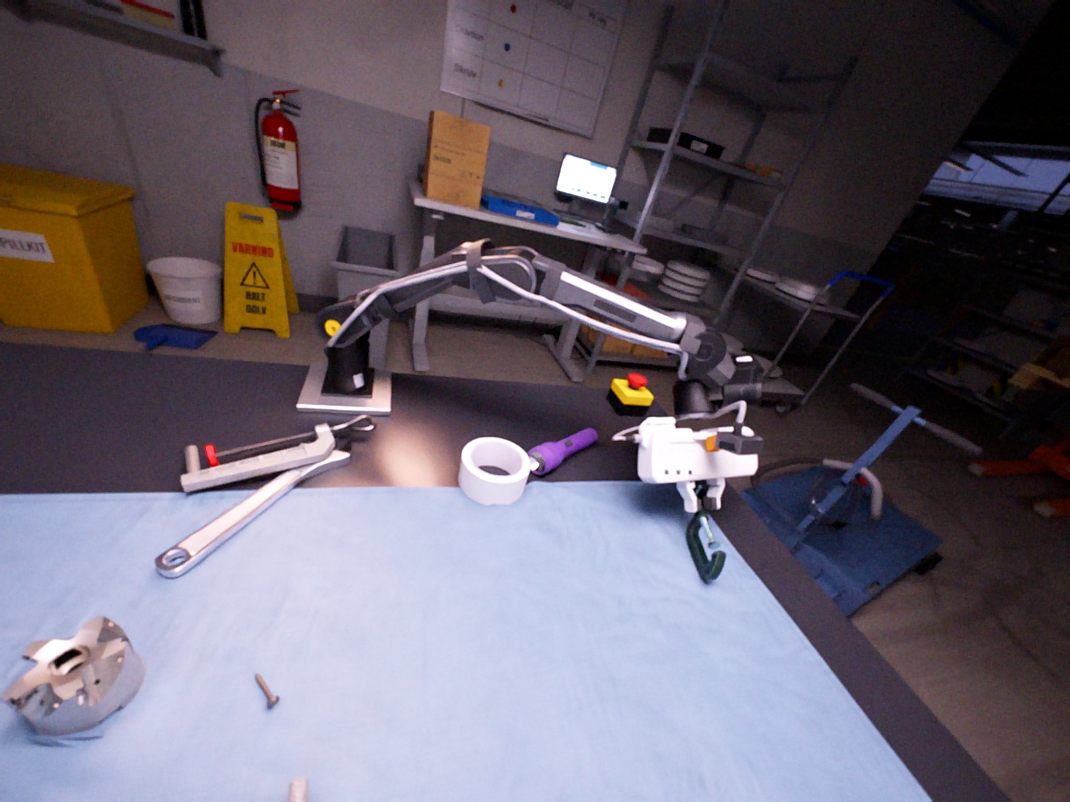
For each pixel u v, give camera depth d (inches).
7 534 15.20
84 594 14.22
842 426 121.82
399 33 74.56
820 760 15.60
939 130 119.07
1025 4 104.50
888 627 60.34
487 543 20.17
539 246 105.27
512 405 31.49
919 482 103.15
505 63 81.10
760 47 92.87
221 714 12.49
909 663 55.86
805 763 15.38
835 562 58.61
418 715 13.68
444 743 13.23
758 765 14.94
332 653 14.58
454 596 17.47
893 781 15.62
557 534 21.76
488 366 98.13
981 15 100.40
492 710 14.33
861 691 18.49
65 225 61.95
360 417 23.99
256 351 79.53
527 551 20.36
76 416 20.50
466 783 12.55
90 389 22.23
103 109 69.61
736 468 23.72
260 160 76.03
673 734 15.10
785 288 100.77
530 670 15.73
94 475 18.07
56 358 23.57
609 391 35.69
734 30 89.44
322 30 71.55
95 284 67.79
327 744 12.51
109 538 15.98
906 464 110.35
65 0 56.81
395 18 73.28
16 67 64.35
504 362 102.02
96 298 68.86
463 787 12.46
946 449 127.12
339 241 78.59
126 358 25.06
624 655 17.14
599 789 13.23
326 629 15.18
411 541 19.20
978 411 169.91
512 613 17.47
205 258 86.22
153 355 25.93
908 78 107.15
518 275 20.41
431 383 31.27
